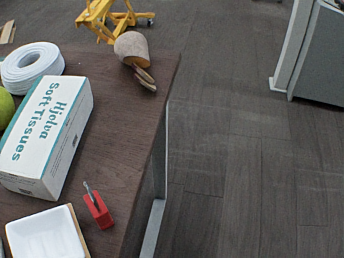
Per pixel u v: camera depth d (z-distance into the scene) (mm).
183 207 1193
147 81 576
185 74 1818
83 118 495
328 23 1208
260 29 2336
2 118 452
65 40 2112
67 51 685
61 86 478
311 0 1234
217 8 2591
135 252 1044
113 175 442
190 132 1484
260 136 1482
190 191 1248
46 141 393
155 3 2618
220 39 2154
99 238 369
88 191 318
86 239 365
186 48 2036
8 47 722
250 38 2202
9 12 2769
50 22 2377
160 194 1158
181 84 1747
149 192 1237
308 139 1479
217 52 2018
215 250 1061
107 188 425
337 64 1381
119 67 636
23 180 359
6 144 384
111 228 381
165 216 1161
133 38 561
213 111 1596
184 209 1187
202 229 1125
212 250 1061
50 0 2835
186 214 1171
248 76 1837
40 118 424
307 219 1148
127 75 616
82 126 494
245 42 2148
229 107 1624
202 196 1232
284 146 1440
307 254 1028
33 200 399
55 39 2132
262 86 1773
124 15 2182
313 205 1197
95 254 351
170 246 1070
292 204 1205
